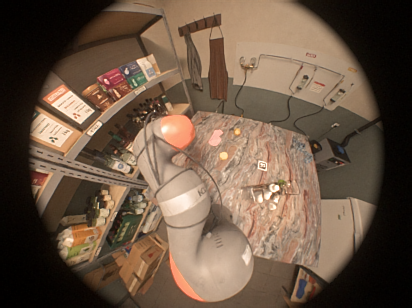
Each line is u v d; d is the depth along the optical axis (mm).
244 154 678
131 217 616
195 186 166
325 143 786
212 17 382
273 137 723
